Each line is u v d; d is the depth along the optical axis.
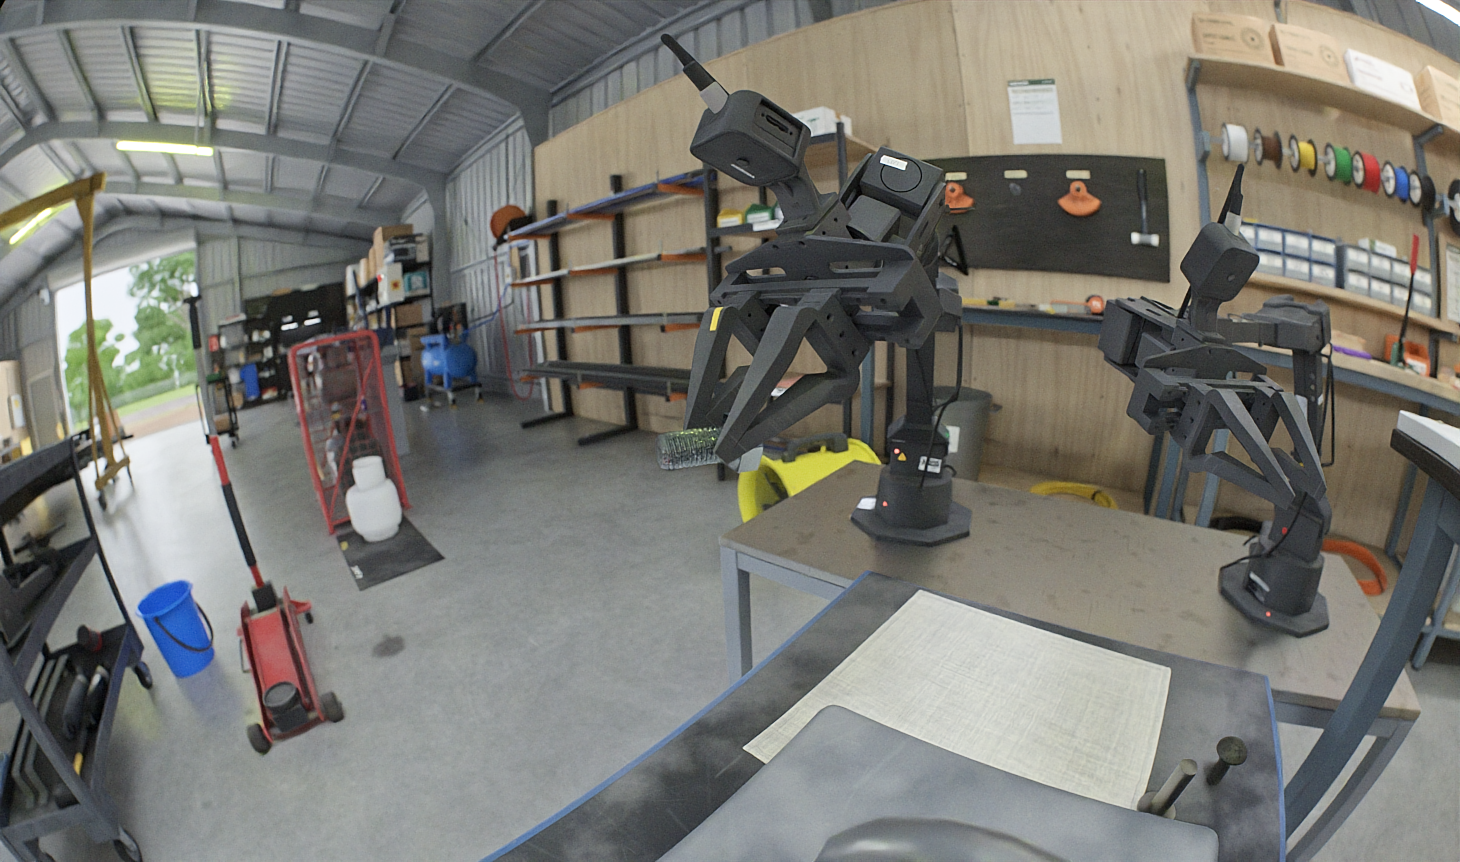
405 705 1.117
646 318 2.901
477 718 1.110
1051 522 0.803
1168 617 0.504
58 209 2.198
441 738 1.027
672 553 1.973
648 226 3.224
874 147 1.976
